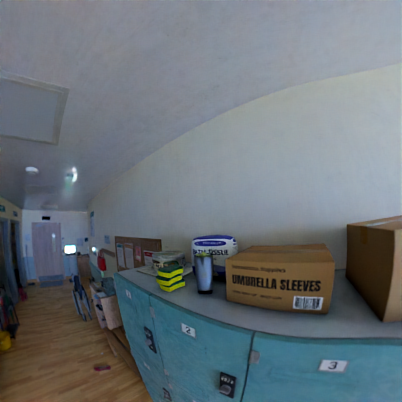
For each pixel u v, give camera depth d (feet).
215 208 2.733
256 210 2.233
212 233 2.751
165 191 3.699
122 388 2.475
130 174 5.121
